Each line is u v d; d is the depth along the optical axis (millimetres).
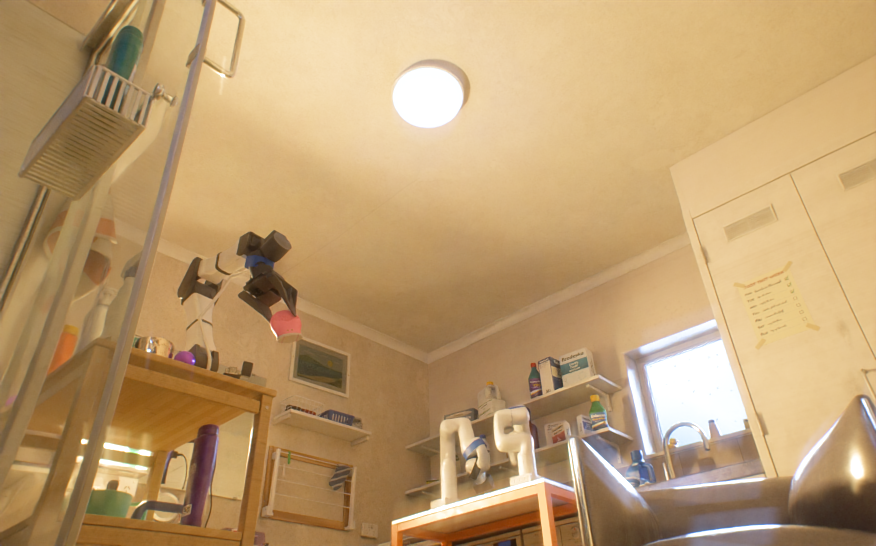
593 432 3451
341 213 3481
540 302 4351
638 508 1703
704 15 2584
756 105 2989
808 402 2435
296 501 3625
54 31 1999
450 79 2716
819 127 2834
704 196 3087
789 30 2669
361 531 3863
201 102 2825
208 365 1635
